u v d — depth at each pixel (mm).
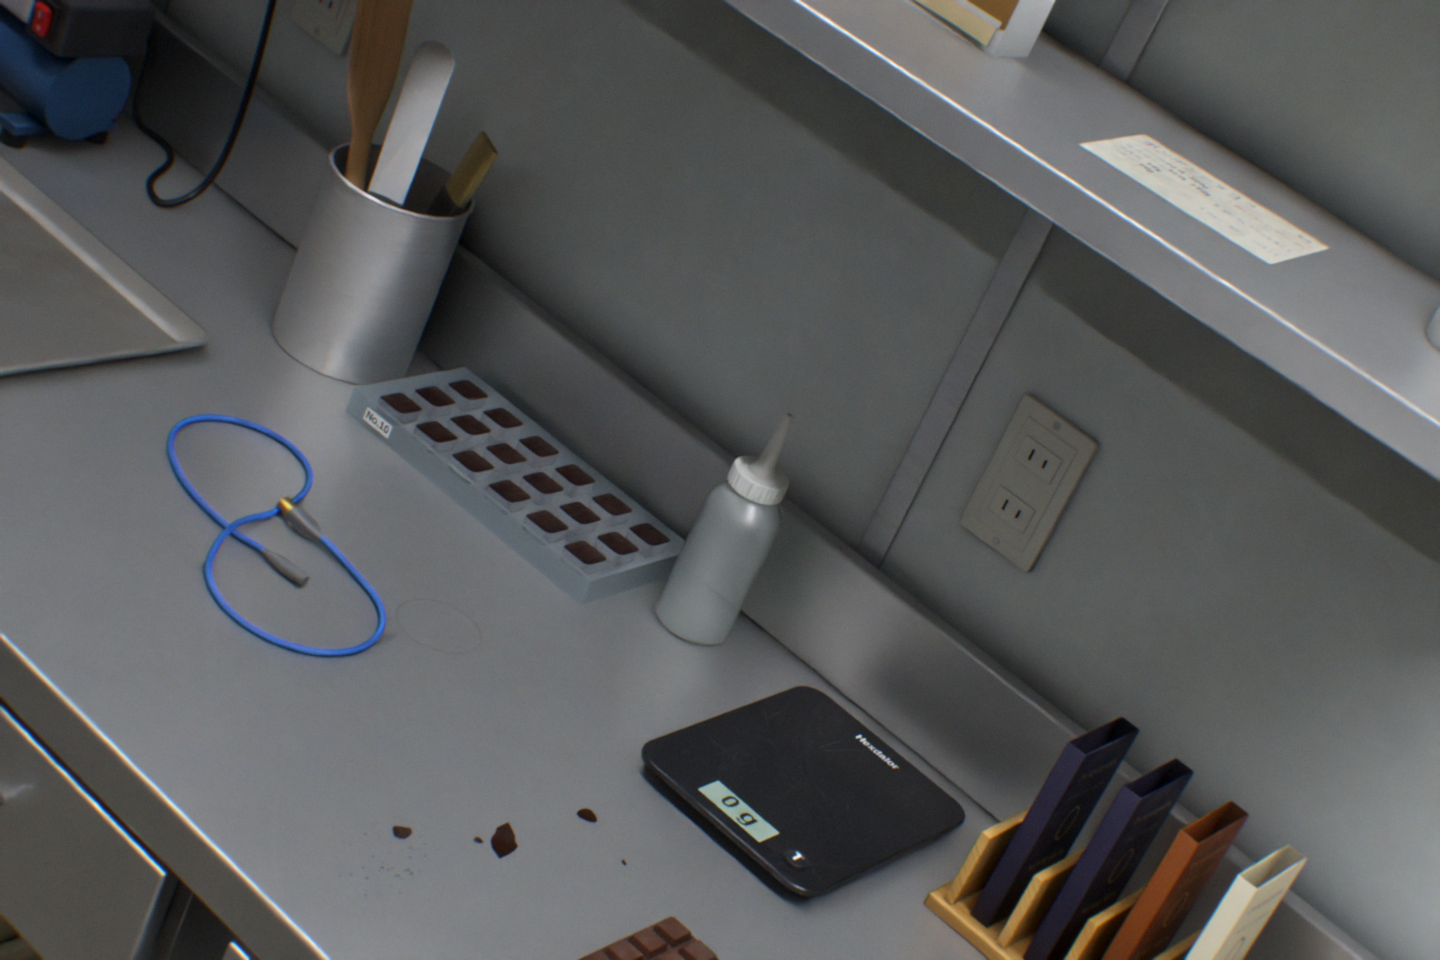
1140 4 1777
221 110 2302
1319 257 1605
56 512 1771
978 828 1896
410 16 2189
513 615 1893
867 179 1936
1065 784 1710
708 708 1890
